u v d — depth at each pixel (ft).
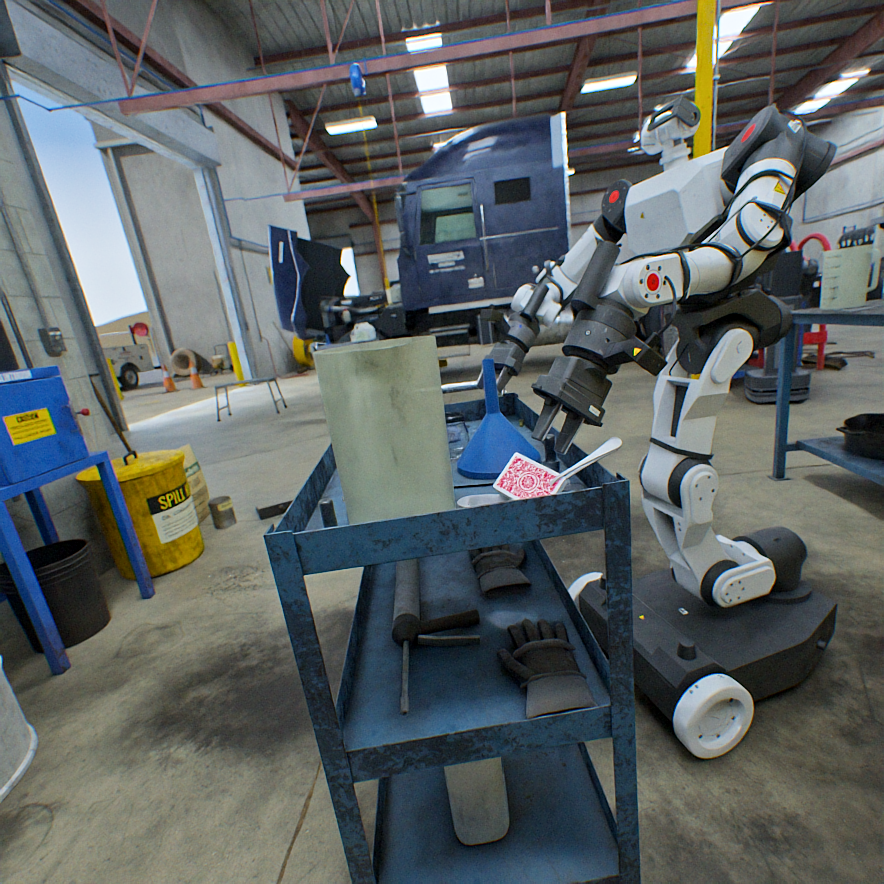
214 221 34.062
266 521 9.912
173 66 30.329
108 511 7.652
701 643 4.281
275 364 41.486
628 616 2.174
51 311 8.003
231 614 6.714
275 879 3.396
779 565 4.571
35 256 7.842
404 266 23.968
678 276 2.227
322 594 6.934
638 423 13.521
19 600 6.112
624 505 2.025
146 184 52.100
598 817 3.092
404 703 2.574
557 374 2.240
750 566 4.381
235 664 5.669
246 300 37.525
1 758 4.377
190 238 53.399
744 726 3.834
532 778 3.395
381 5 39.306
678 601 4.887
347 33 42.074
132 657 6.049
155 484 7.820
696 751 3.732
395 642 3.172
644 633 4.395
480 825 2.973
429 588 3.853
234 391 35.051
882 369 16.074
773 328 3.960
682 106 3.277
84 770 4.504
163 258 54.142
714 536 4.340
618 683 2.269
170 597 7.378
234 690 5.251
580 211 86.742
